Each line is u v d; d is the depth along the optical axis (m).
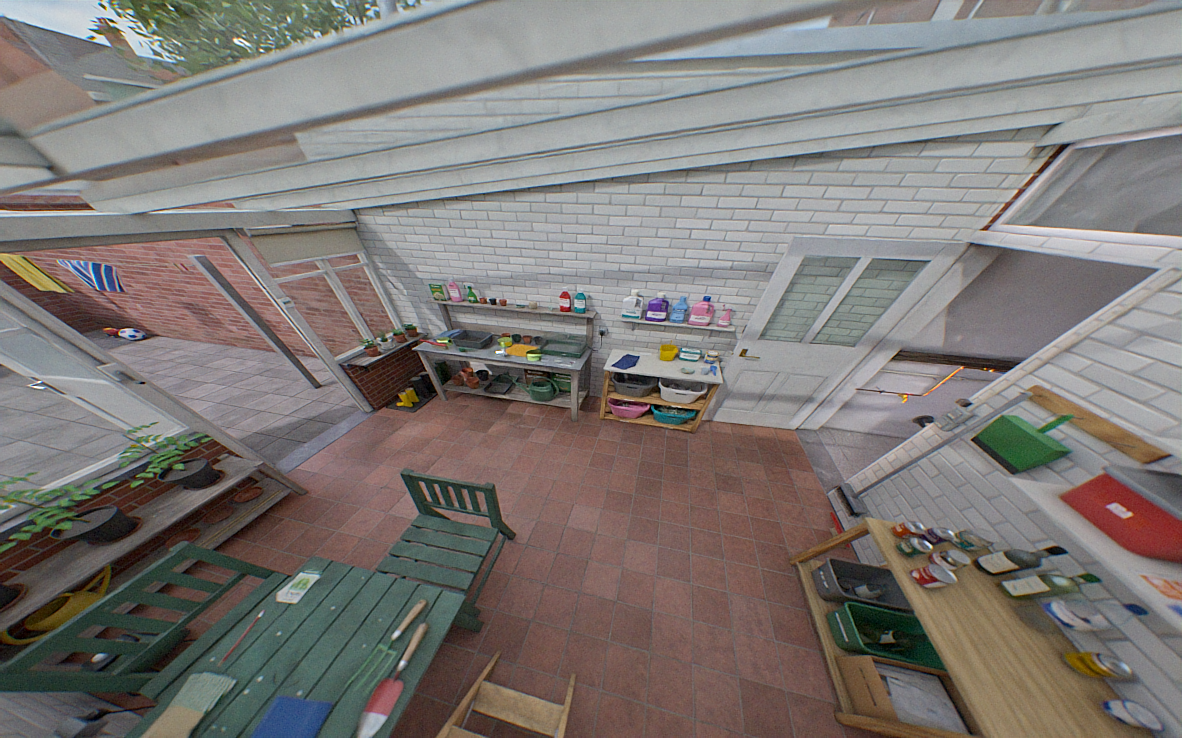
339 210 2.324
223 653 0.992
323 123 0.527
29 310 1.298
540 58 0.397
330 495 2.235
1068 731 0.837
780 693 1.387
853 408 2.819
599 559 1.885
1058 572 1.083
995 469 1.337
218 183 1.240
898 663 1.272
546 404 3.019
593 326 2.727
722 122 0.798
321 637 1.034
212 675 0.931
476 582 1.755
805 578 1.746
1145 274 1.712
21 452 2.517
